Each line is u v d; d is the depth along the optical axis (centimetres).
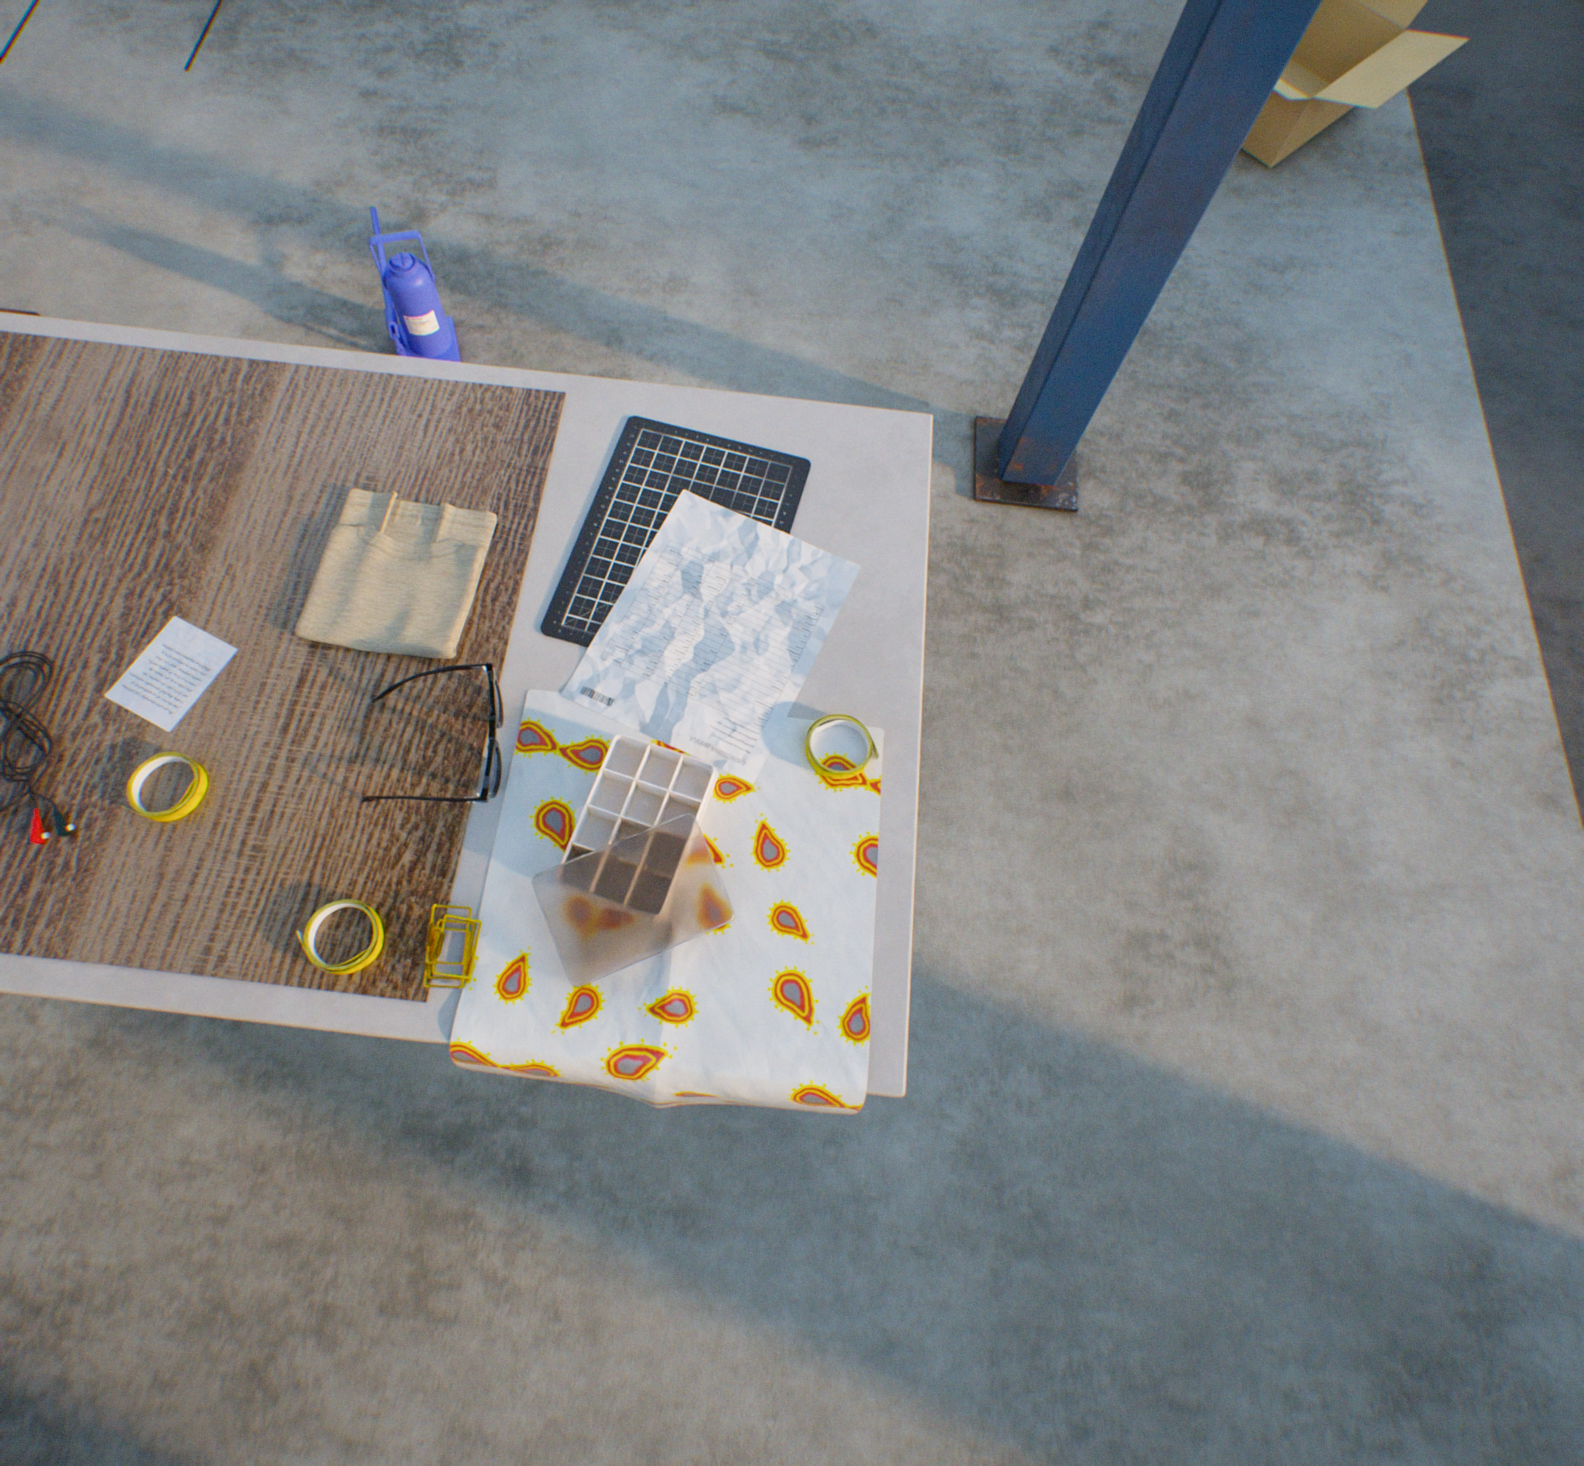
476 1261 143.2
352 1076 152.4
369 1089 151.8
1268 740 180.5
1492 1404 140.9
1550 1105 157.2
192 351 111.0
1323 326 221.3
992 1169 150.5
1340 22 243.9
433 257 219.5
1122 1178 150.6
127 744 92.2
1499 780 179.0
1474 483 205.4
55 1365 136.6
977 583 191.3
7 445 104.9
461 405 109.1
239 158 229.5
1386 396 213.9
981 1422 137.7
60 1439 133.4
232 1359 137.5
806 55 251.5
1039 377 175.8
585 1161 148.9
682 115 240.9
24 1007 154.6
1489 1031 161.3
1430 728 182.7
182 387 108.7
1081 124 245.0
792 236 226.1
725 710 95.7
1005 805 173.7
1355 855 172.4
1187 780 176.8
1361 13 239.5
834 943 87.5
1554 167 244.8
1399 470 206.1
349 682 95.5
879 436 109.8
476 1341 139.3
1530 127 250.5
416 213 224.7
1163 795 175.5
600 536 103.0
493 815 91.1
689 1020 84.2
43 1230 142.8
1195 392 212.3
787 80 247.4
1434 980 164.3
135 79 238.6
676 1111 152.2
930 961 162.5
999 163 238.3
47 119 232.0
